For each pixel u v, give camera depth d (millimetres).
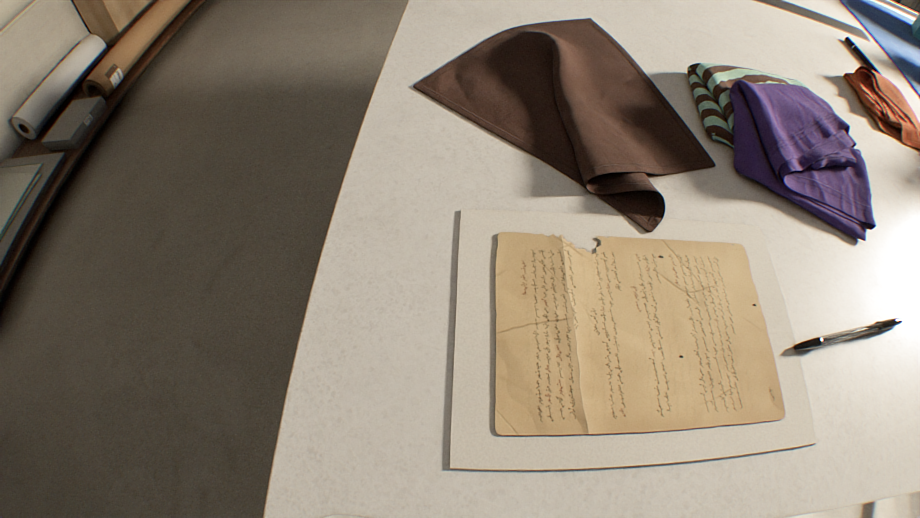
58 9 1446
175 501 841
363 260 307
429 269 304
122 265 1165
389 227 321
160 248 1197
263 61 1678
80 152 1350
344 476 234
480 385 262
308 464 237
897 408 244
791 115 360
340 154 1381
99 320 1068
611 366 267
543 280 298
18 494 785
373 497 229
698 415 250
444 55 433
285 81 1595
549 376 264
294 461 237
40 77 1454
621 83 414
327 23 1823
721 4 544
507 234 316
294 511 222
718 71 400
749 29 510
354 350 274
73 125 1349
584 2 508
